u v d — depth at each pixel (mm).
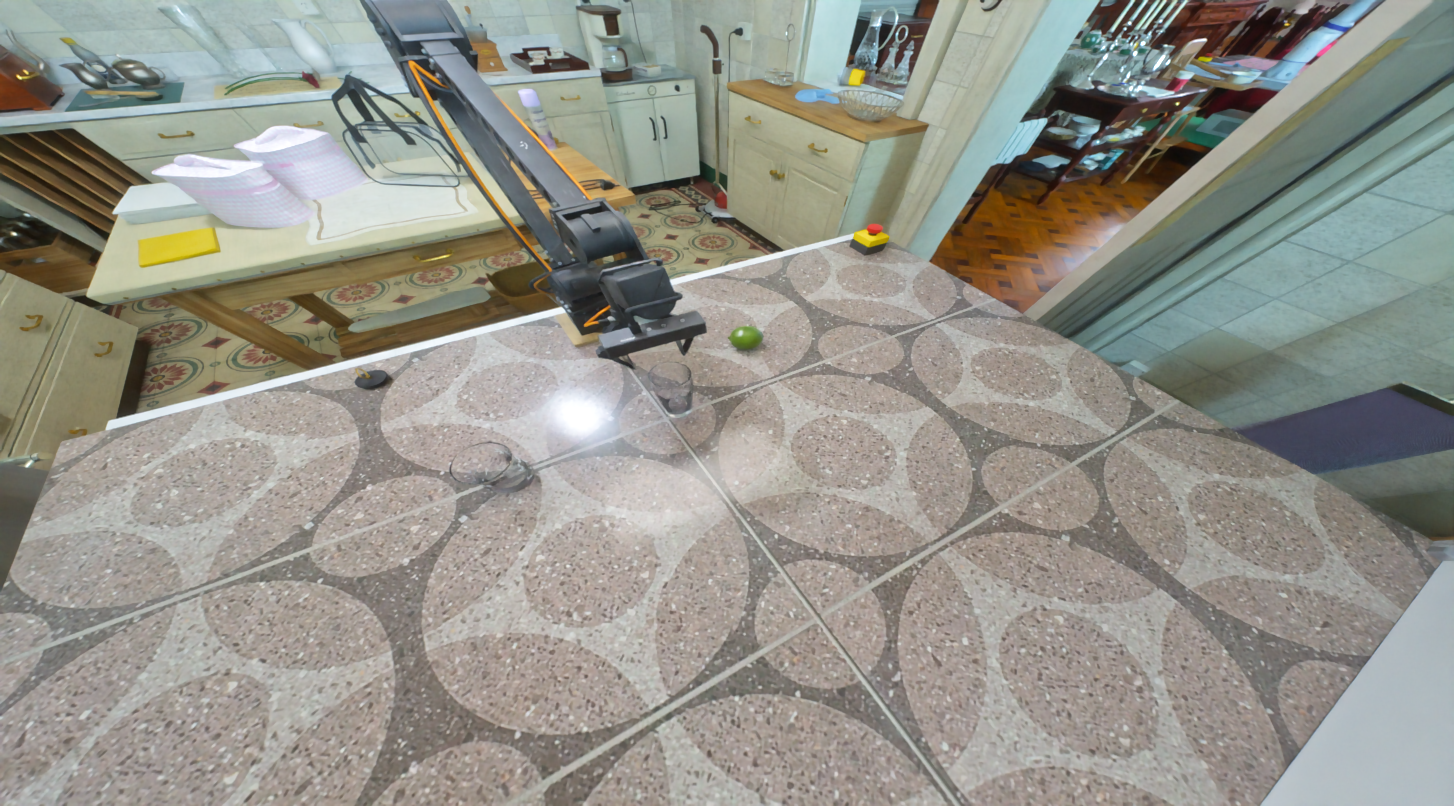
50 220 1613
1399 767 376
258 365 1722
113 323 1612
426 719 425
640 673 457
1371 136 842
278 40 1771
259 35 1737
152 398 1592
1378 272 932
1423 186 831
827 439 673
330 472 607
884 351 818
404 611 490
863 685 456
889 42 2536
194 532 544
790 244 2192
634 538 556
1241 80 2625
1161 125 2802
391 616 486
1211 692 461
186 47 1677
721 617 496
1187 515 603
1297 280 1035
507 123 438
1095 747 427
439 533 553
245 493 582
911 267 1025
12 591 492
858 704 445
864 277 989
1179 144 3973
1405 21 437
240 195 948
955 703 448
